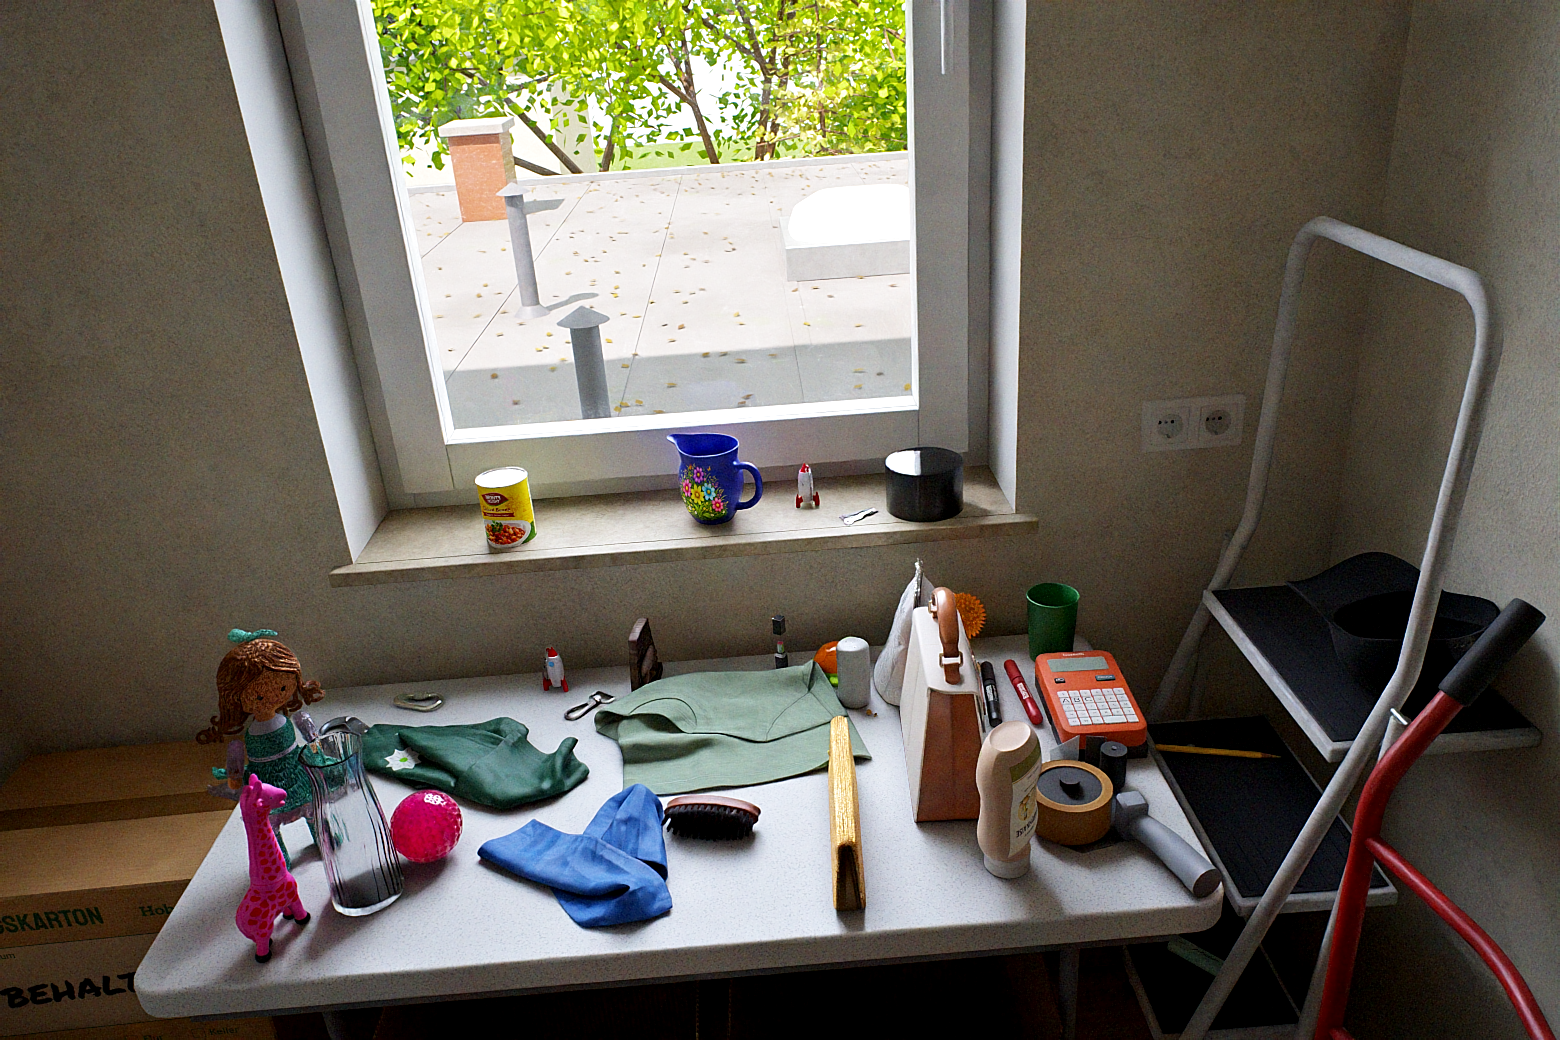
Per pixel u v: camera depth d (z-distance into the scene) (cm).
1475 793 147.9
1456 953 154.9
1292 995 204.4
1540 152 126.8
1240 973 144.0
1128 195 156.7
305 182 166.5
